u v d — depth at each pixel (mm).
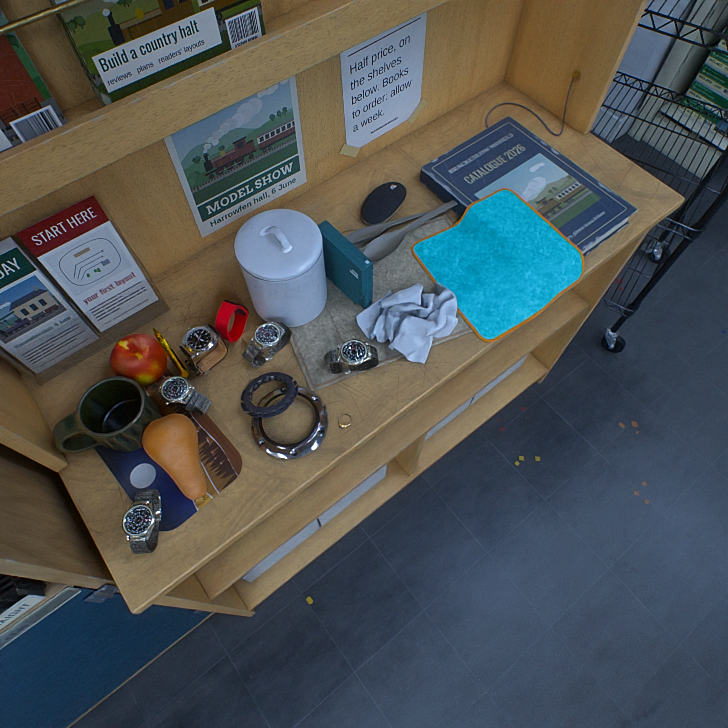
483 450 1514
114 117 532
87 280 717
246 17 597
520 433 1537
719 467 1485
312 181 918
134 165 681
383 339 770
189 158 725
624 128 2075
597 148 971
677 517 1422
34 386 757
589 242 828
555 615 1315
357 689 1246
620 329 1697
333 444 712
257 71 596
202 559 646
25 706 844
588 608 1322
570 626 1303
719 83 1811
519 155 919
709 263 1816
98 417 711
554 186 884
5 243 605
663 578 1352
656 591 1338
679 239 1866
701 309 1729
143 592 629
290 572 1274
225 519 668
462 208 879
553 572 1361
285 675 1261
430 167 908
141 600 625
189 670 1267
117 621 829
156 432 651
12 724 869
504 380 1506
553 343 1432
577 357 1651
